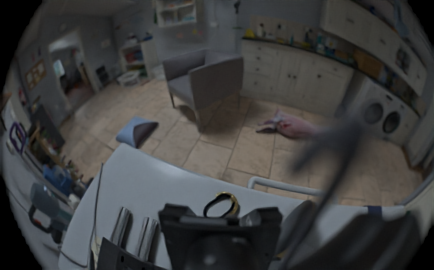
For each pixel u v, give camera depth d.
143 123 1.540
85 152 1.347
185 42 2.314
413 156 0.825
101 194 0.250
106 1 1.208
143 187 0.281
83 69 3.001
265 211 0.133
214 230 0.096
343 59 1.258
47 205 0.144
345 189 1.026
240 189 0.286
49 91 1.182
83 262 0.101
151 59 2.553
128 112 1.939
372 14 0.565
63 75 3.123
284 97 1.917
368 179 1.040
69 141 1.480
